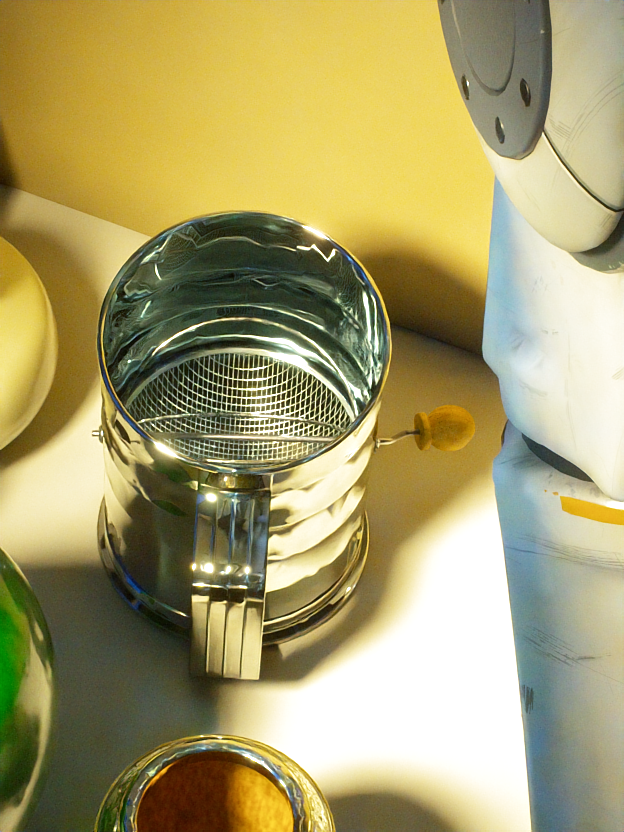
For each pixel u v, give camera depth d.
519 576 0.449
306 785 0.859
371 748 1.001
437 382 1.112
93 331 1.119
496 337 0.450
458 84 0.394
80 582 1.041
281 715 1.008
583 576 0.440
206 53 1.039
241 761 0.858
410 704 1.014
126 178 1.128
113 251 1.148
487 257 1.068
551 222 0.375
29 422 1.050
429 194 1.051
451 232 1.065
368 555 1.056
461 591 1.048
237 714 1.007
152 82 1.068
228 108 1.061
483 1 0.370
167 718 1.005
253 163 1.083
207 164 1.096
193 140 1.087
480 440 1.094
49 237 1.151
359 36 0.994
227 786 0.902
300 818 0.841
